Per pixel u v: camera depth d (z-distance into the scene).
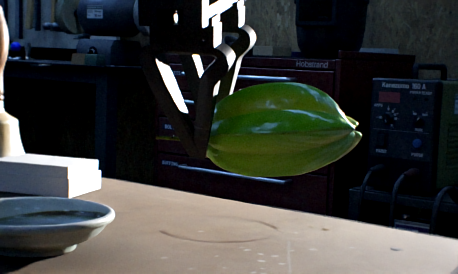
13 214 0.519
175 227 0.566
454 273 0.434
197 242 0.524
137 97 3.277
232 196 2.373
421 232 2.031
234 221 0.596
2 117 0.754
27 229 0.440
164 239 0.528
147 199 0.672
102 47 2.674
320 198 2.188
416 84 1.951
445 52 2.472
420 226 2.031
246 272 0.455
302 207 2.225
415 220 2.074
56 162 0.679
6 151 0.749
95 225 0.463
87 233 0.465
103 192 0.697
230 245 0.519
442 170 2.002
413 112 1.960
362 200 1.949
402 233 0.579
